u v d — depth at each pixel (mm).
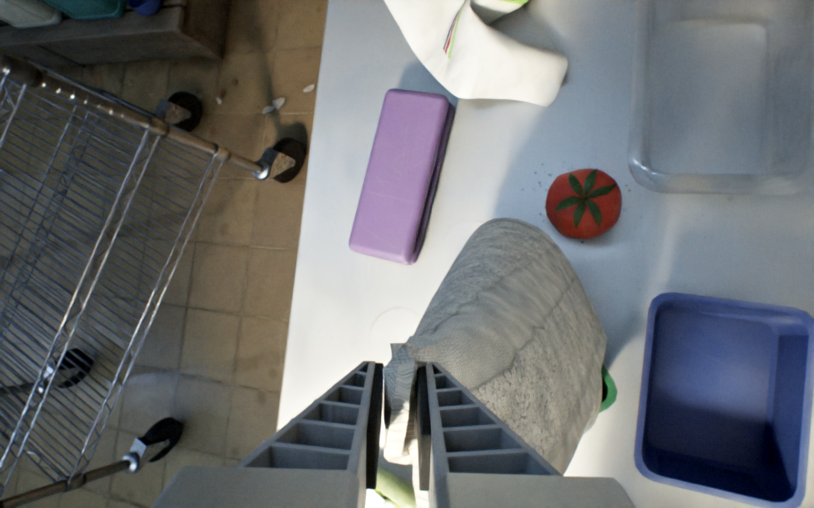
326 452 87
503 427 97
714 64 432
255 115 1641
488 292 212
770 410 390
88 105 941
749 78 422
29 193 1950
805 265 395
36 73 841
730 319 407
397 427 120
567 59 473
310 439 98
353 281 521
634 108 449
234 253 1610
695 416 408
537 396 174
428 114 475
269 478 73
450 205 495
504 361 160
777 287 400
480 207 485
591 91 463
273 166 1434
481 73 455
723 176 421
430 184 489
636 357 427
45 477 1767
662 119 441
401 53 531
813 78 407
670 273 426
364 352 508
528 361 178
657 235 432
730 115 424
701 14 439
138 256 1738
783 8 419
